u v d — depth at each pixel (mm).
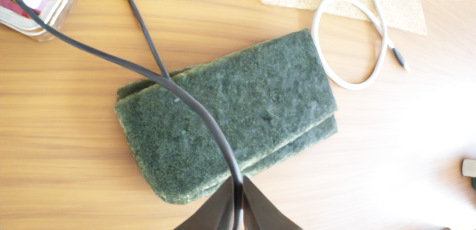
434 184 383
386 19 323
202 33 224
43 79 170
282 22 256
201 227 78
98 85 189
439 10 420
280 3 251
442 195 401
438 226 399
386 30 307
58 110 176
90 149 186
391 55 329
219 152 202
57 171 174
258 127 215
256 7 245
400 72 336
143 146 183
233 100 207
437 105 388
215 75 202
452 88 423
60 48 176
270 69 221
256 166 222
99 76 190
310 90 239
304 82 238
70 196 177
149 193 204
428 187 373
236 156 207
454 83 429
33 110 166
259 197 99
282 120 224
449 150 411
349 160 288
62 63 177
